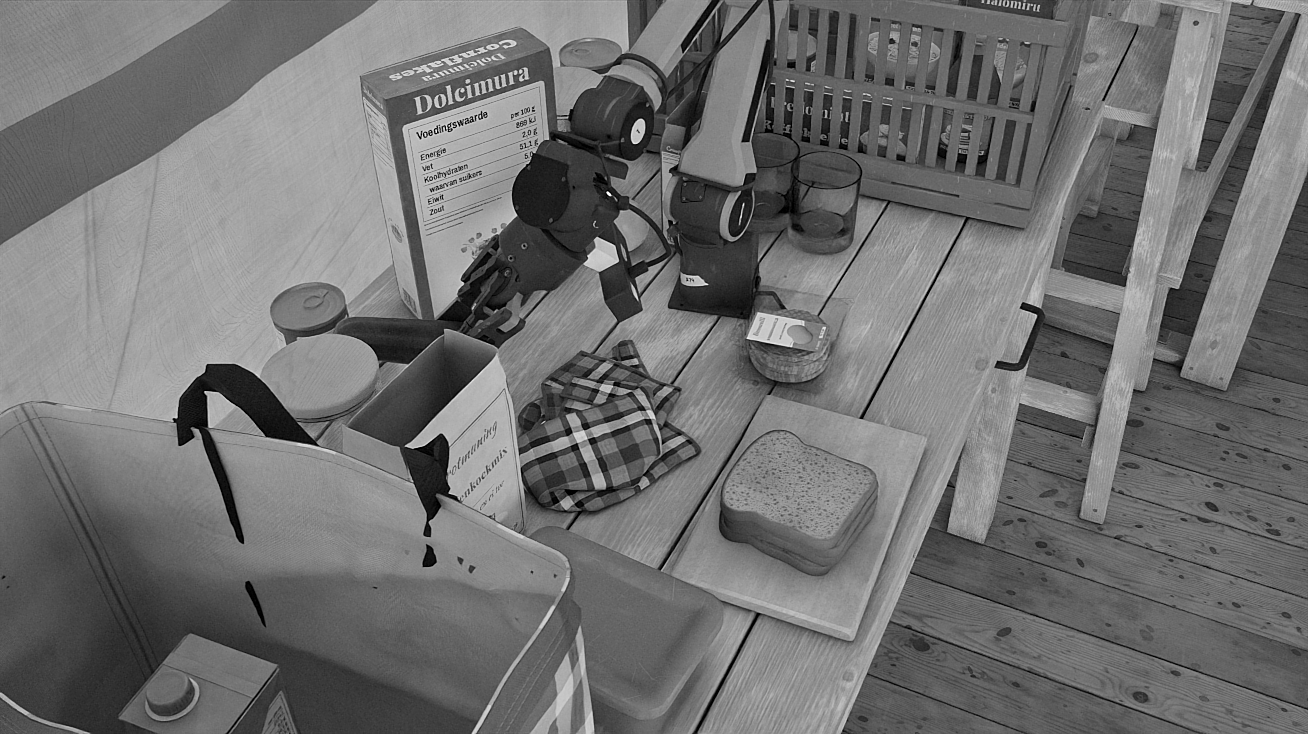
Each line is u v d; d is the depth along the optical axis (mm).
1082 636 2106
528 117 1320
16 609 837
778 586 1088
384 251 1566
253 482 823
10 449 795
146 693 751
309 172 1384
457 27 1576
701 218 1342
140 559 891
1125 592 2177
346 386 1064
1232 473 2393
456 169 1301
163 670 779
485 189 1337
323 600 863
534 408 1281
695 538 1132
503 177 1342
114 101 1093
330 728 969
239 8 1206
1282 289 2834
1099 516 2284
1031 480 2388
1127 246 2977
